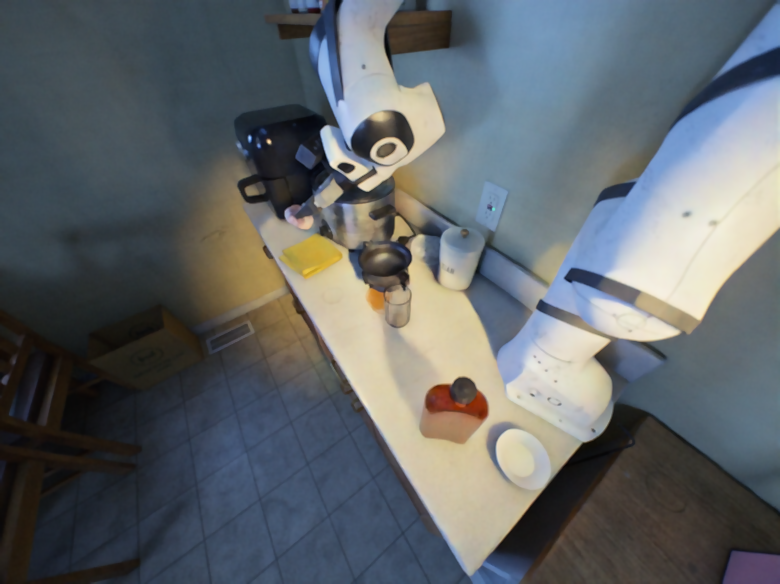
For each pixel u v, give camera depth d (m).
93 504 1.141
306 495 1.144
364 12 0.300
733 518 0.438
